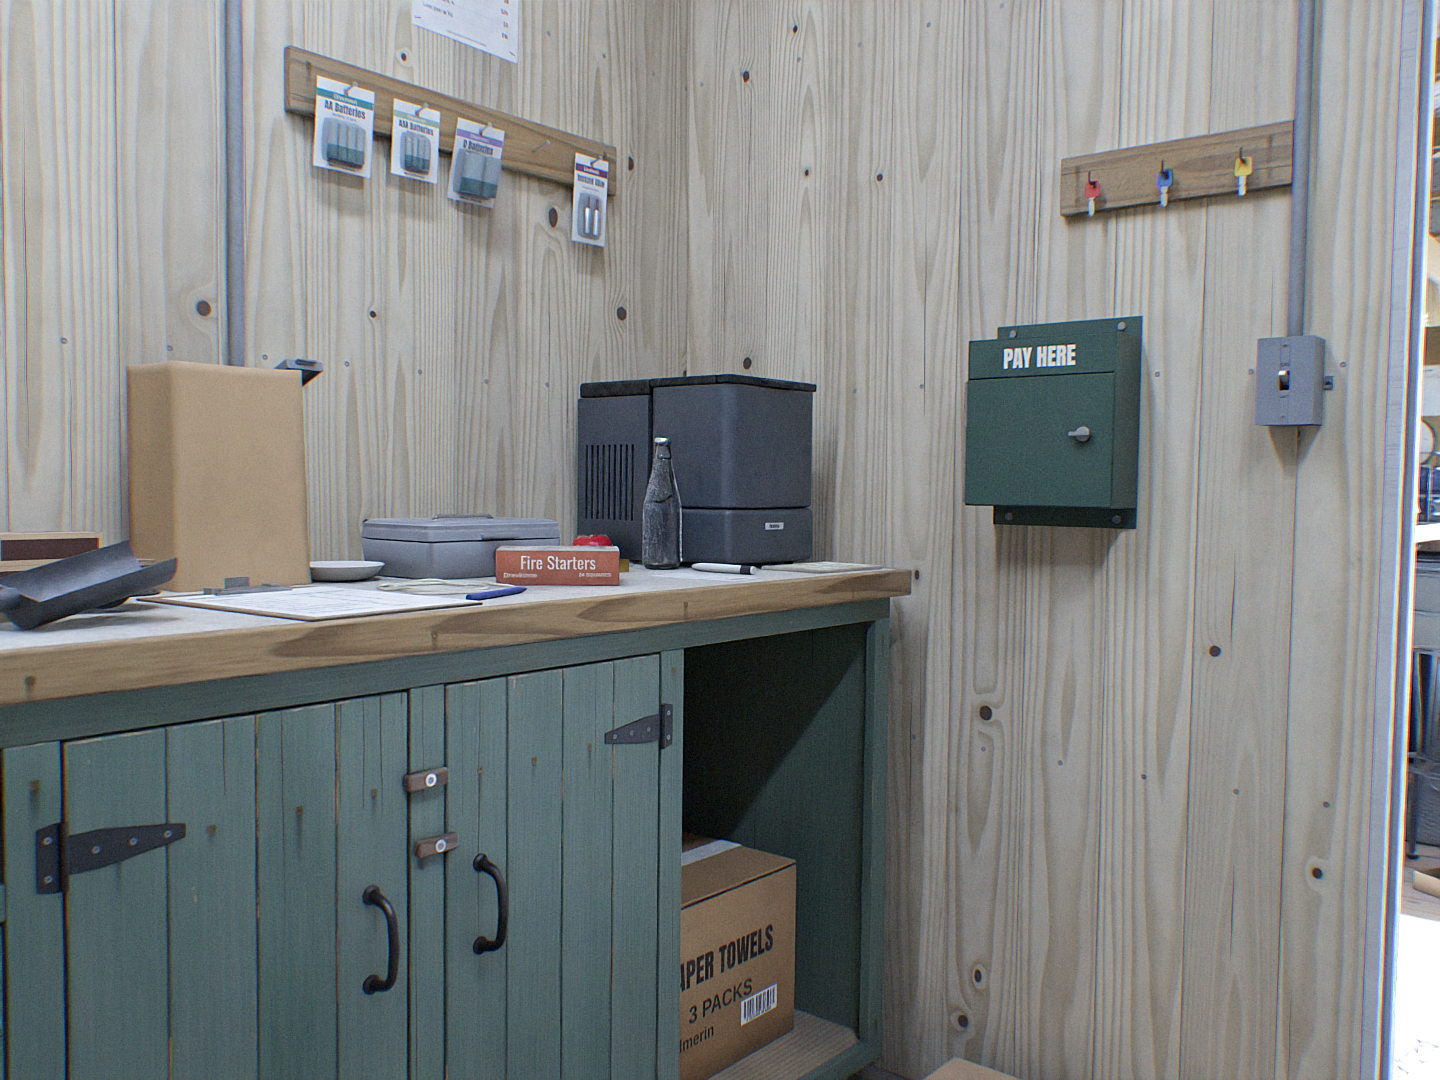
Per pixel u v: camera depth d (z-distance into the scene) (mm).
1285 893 1735
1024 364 1857
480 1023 1393
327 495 1814
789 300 2259
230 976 1153
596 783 1523
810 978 2156
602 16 2208
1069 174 1886
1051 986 1969
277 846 1186
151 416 1511
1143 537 1849
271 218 1726
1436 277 7891
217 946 1142
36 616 1085
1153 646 1845
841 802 2102
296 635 1159
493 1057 1411
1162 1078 1857
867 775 2034
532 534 1816
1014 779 1999
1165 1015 1851
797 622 1842
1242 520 1757
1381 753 1649
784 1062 1979
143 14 1576
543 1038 1471
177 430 1464
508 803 1413
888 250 2120
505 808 1409
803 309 2239
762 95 2283
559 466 2173
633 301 2302
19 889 1005
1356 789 1672
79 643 1015
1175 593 1821
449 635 1299
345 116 1775
